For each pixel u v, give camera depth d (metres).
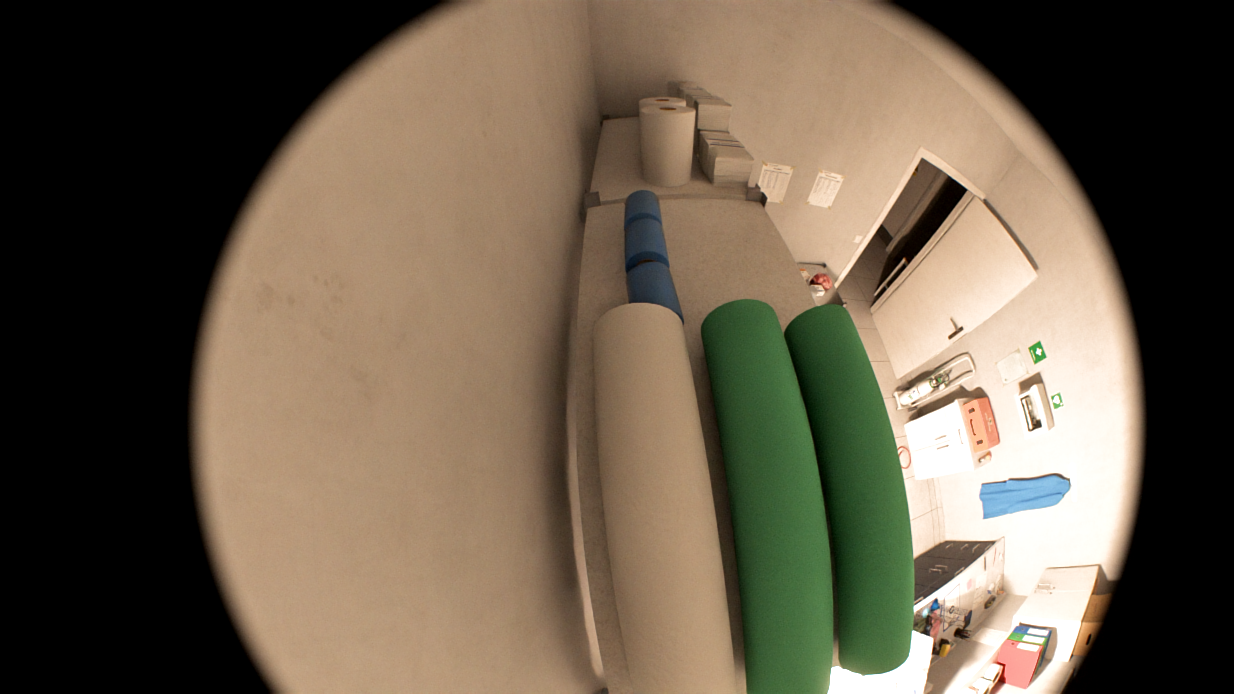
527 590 0.202
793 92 0.644
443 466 0.134
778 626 0.217
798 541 0.234
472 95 0.083
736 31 0.337
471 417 0.170
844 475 0.282
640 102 0.407
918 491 2.142
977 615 0.950
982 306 1.183
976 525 1.500
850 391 0.285
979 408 1.356
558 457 0.346
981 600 0.986
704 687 0.187
